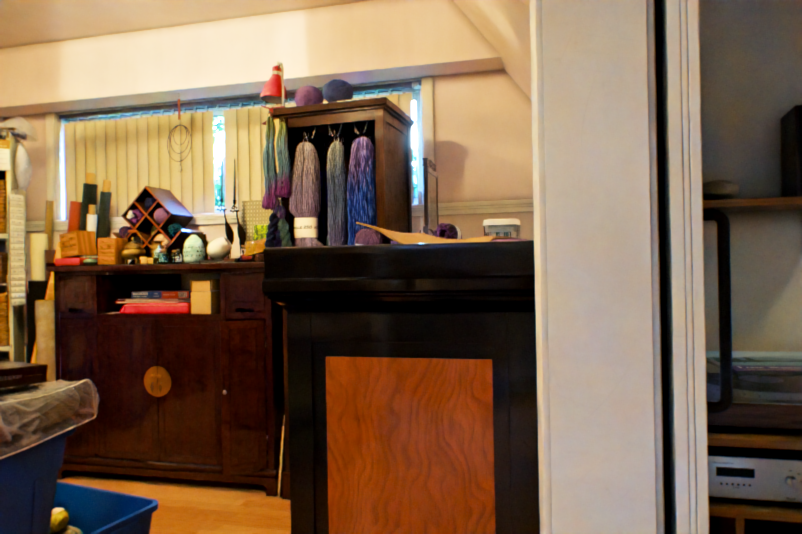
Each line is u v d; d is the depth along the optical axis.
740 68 1.727
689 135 0.704
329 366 1.033
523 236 2.985
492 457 0.967
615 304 0.722
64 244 3.163
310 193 2.722
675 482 0.709
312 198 2.725
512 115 3.094
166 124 3.631
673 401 0.712
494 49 2.916
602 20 0.725
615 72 0.721
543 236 0.747
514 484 0.957
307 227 2.733
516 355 0.955
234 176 3.213
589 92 0.728
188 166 3.597
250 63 3.229
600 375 0.727
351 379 1.024
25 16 3.174
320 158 3.139
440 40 2.980
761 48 1.714
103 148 3.738
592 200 0.728
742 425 1.386
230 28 3.256
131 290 3.313
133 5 3.067
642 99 0.714
